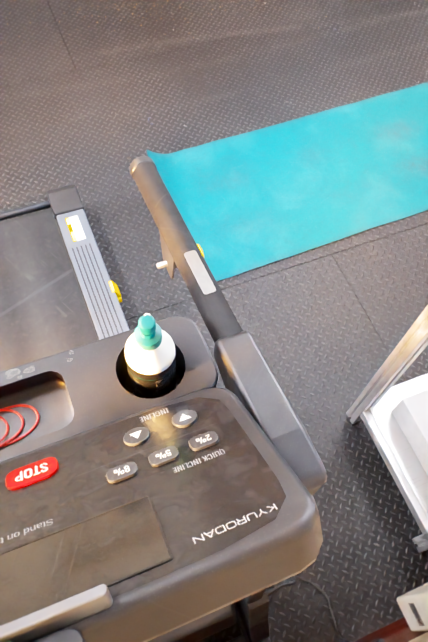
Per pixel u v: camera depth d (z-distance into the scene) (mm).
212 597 458
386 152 2368
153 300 1997
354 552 1669
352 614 1596
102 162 2257
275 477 521
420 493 1607
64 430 668
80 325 1779
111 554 477
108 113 2374
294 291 2050
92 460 592
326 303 2037
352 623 1586
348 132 2405
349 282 2082
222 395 652
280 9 2745
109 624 432
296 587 1618
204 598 455
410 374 1934
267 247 2120
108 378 700
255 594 1244
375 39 2692
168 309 1985
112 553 478
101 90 2430
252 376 698
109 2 2690
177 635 1348
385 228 2201
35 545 502
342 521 1706
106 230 2115
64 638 417
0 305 1792
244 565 457
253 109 2438
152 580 448
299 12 2745
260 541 463
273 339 1959
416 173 2327
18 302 1801
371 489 1753
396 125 2440
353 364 1937
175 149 2311
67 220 1946
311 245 2135
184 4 2717
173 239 838
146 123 2363
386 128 2428
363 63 2611
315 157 2331
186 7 2708
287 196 2233
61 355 709
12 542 511
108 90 2433
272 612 1586
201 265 805
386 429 1684
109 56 2526
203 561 455
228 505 502
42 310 1793
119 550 480
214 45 2601
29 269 1856
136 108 2397
